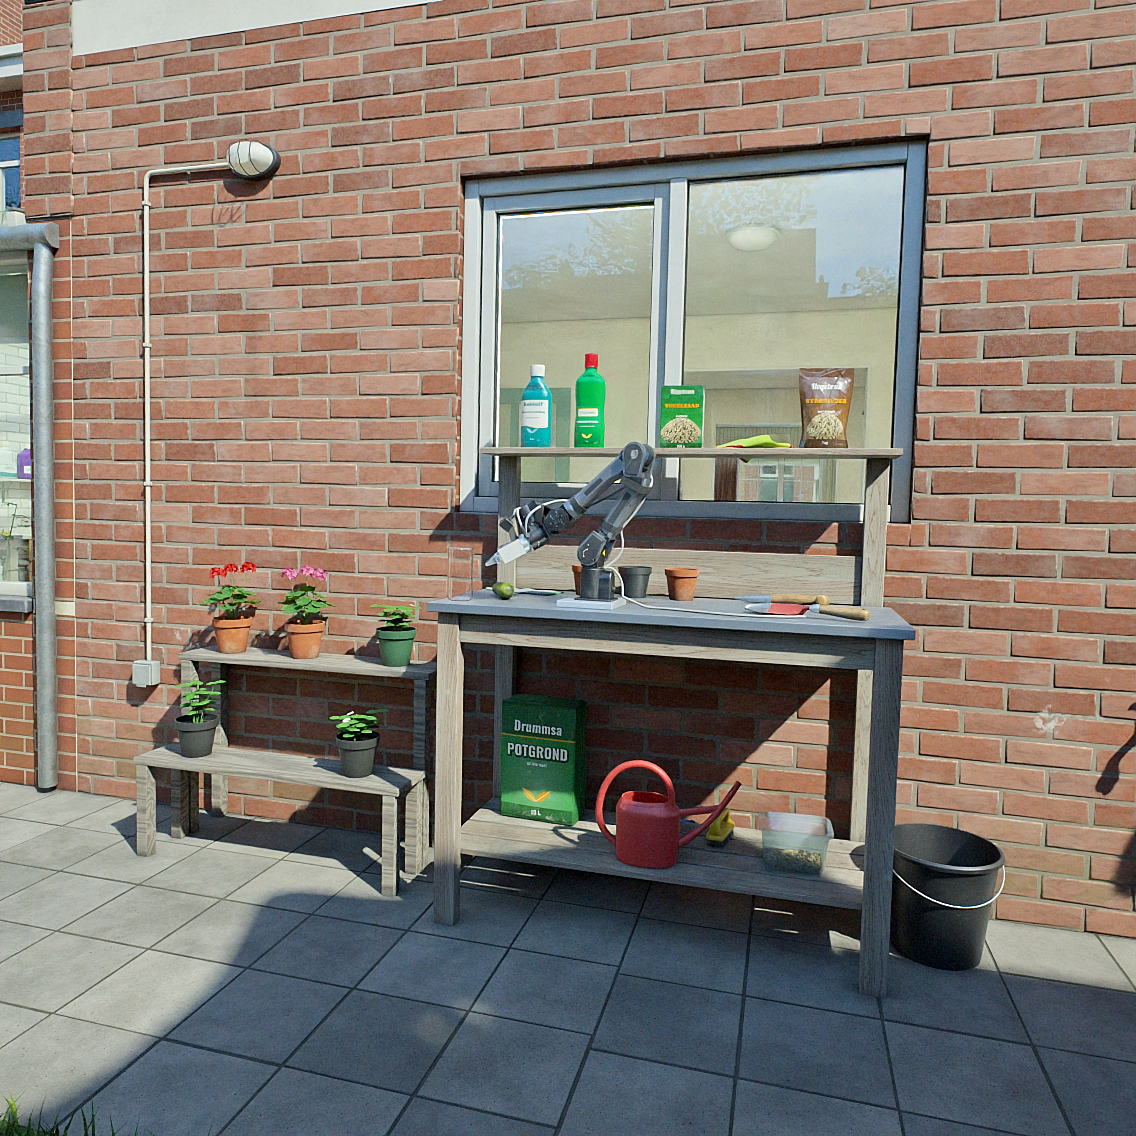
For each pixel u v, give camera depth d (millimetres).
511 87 2579
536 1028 1790
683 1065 1682
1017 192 2225
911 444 2360
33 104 3045
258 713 2940
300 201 2794
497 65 2586
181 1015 1807
